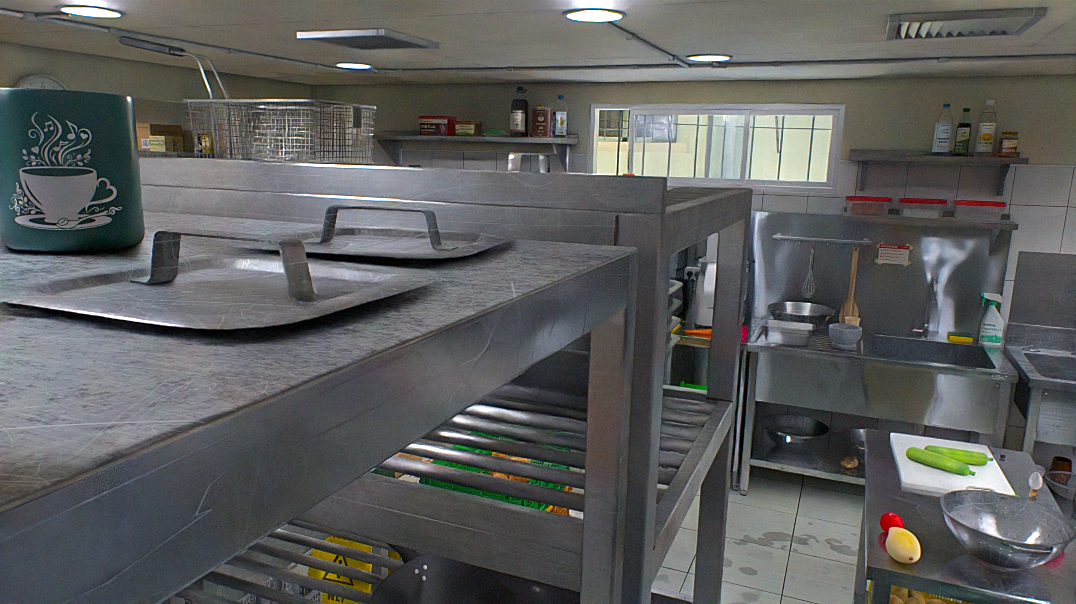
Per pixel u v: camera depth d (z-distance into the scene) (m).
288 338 0.296
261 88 5.121
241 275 0.428
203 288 0.387
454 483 0.886
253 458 0.225
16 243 0.491
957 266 4.162
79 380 0.239
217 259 0.454
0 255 0.482
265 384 0.240
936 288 3.921
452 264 0.493
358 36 2.864
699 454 0.953
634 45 3.080
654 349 0.649
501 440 0.983
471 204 0.692
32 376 0.242
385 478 0.792
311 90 5.577
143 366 0.255
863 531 2.827
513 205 0.676
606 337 0.598
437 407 0.325
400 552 1.204
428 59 3.758
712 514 1.203
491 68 4.052
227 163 0.793
